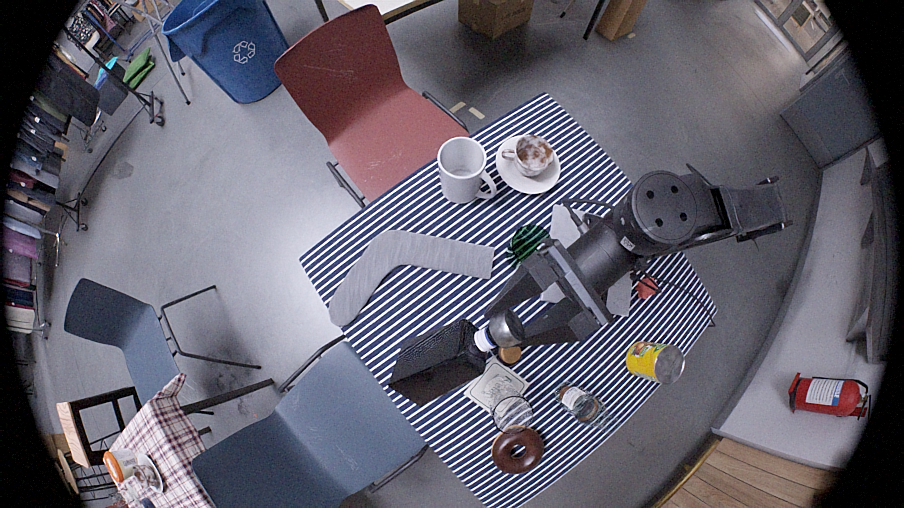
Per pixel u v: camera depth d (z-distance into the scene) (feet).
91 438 3.282
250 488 1.690
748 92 5.253
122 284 4.281
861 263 1.917
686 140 4.788
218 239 4.447
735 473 2.441
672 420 3.751
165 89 5.417
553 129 2.057
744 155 4.770
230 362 3.455
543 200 1.942
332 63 2.491
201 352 4.041
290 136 4.820
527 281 0.875
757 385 3.340
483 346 1.022
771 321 3.998
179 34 2.663
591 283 0.848
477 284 1.837
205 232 4.479
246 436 2.052
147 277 4.313
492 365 1.731
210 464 1.549
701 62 5.361
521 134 2.047
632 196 0.633
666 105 4.960
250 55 3.966
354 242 1.897
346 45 2.434
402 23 5.392
